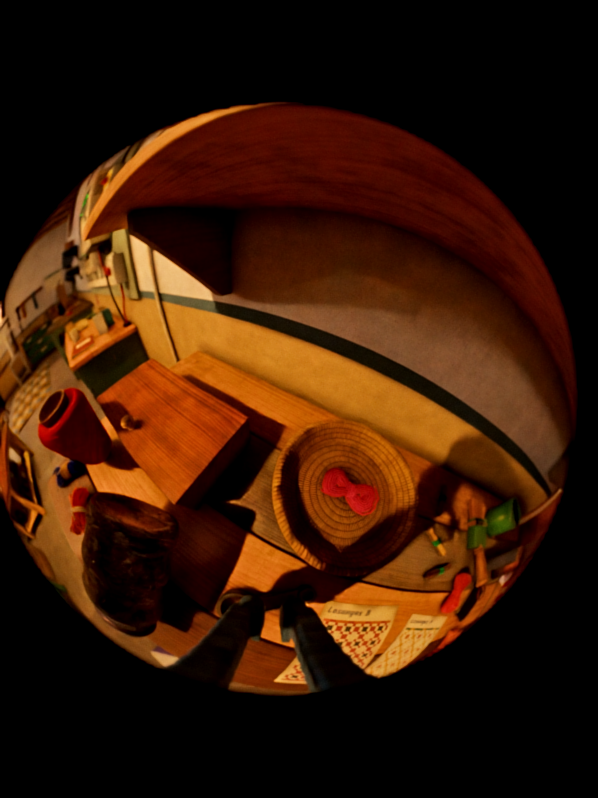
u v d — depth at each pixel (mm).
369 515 232
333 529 216
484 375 167
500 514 145
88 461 170
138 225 99
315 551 172
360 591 148
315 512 234
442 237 83
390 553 160
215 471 224
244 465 283
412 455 328
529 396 107
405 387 272
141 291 483
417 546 190
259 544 199
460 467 287
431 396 250
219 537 197
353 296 225
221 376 430
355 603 134
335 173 53
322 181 70
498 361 138
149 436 204
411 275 161
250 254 248
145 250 332
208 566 164
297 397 411
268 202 144
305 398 429
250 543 198
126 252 343
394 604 119
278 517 196
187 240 172
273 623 113
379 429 367
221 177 66
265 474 277
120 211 66
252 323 357
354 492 238
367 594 143
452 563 144
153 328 613
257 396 397
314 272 228
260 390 412
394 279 178
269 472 280
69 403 134
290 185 87
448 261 117
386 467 287
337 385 353
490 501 221
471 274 106
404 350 234
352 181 59
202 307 394
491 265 57
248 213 191
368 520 226
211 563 168
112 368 674
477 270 96
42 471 496
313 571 176
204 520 210
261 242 225
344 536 208
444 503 233
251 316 345
